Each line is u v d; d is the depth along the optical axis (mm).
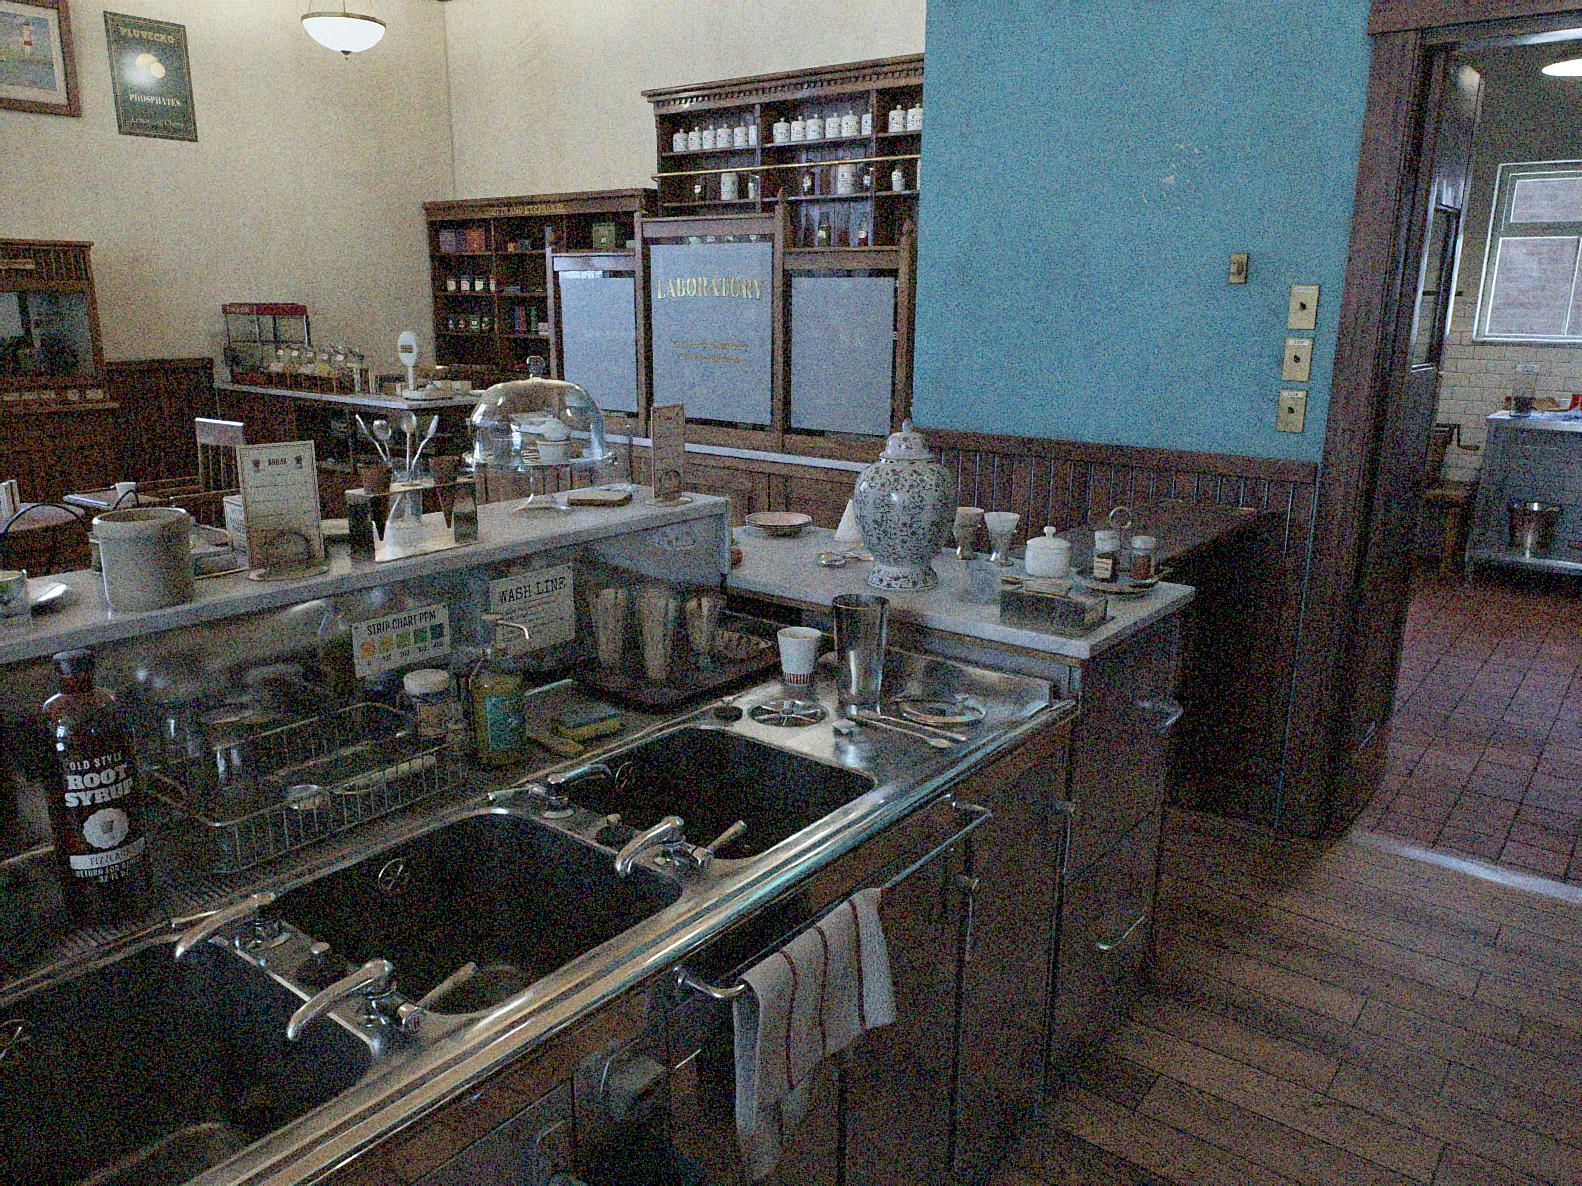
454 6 8212
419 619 1834
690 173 6783
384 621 1784
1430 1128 2144
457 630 1897
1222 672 3365
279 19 7390
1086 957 2218
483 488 5337
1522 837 3308
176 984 1276
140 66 6801
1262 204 3062
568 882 1527
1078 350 3451
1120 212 3296
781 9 6551
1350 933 2800
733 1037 1326
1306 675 3204
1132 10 3170
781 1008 1256
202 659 1572
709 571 2370
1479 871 3100
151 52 6835
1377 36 2812
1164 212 3221
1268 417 3155
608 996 1133
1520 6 2625
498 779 1675
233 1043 1274
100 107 6676
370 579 1732
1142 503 3416
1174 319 3260
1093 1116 2167
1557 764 3831
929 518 2211
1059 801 1941
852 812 1533
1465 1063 2327
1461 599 5928
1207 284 3187
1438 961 2684
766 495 4301
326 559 1790
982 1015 1869
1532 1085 2263
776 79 6341
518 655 2007
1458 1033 2422
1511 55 6197
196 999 1284
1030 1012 2030
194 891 1357
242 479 1630
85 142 6644
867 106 6293
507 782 1664
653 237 4411
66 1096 1205
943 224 3645
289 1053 1052
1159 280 3265
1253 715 3333
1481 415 6598
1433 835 3317
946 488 2223
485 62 8126
